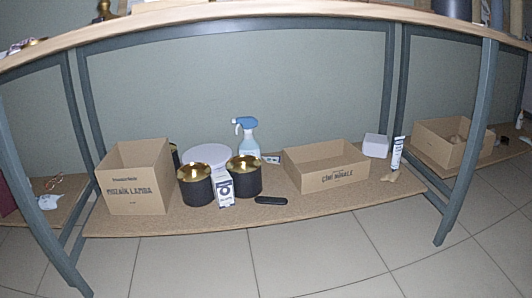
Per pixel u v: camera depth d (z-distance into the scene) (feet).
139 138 3.977
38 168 3.772
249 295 2.733
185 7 1.360
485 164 3.653
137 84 3.628
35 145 3.590
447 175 3.498
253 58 3.801
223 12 1.414
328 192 3.372
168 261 3.164
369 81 4.260
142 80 3.620
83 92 3.261
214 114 4.052
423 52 4.191
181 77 3.723
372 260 3.069
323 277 2.919
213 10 1.399
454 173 3.522
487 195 3.854
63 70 3.045
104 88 3.533
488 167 4.679
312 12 1.500
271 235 3.624
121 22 1.311
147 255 3.229
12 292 2.053
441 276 2.616
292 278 2.940
